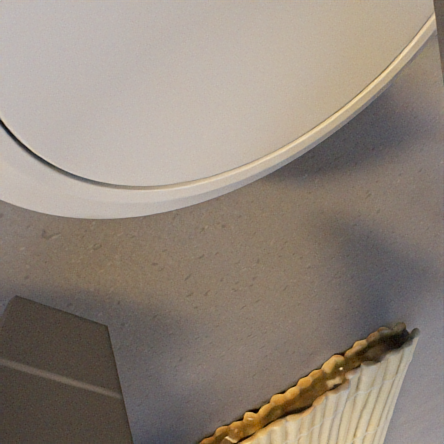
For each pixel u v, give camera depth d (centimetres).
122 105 9.2
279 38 9.8
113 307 17.3
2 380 8.6
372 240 22.3
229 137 10.7
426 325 30.7
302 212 19.0
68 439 8.9
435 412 42.7
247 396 25.6
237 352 22.7
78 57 8.3
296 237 19.7
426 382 37.0
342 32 10.4
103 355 9.5
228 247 18.2
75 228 14.7
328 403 27.0
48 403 8.9
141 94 9.2
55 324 9.2
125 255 16.2
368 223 21.4
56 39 8.0
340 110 11.8
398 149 19.4
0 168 8.8
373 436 34.5
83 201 10.0
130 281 17.0
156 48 8.8
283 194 17.9
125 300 17.4
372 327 27.5
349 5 10.1
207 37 9.1
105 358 9.5
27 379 8.8
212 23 9.0
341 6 10.1
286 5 9.5
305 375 27.2
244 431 26.4
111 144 9.5
